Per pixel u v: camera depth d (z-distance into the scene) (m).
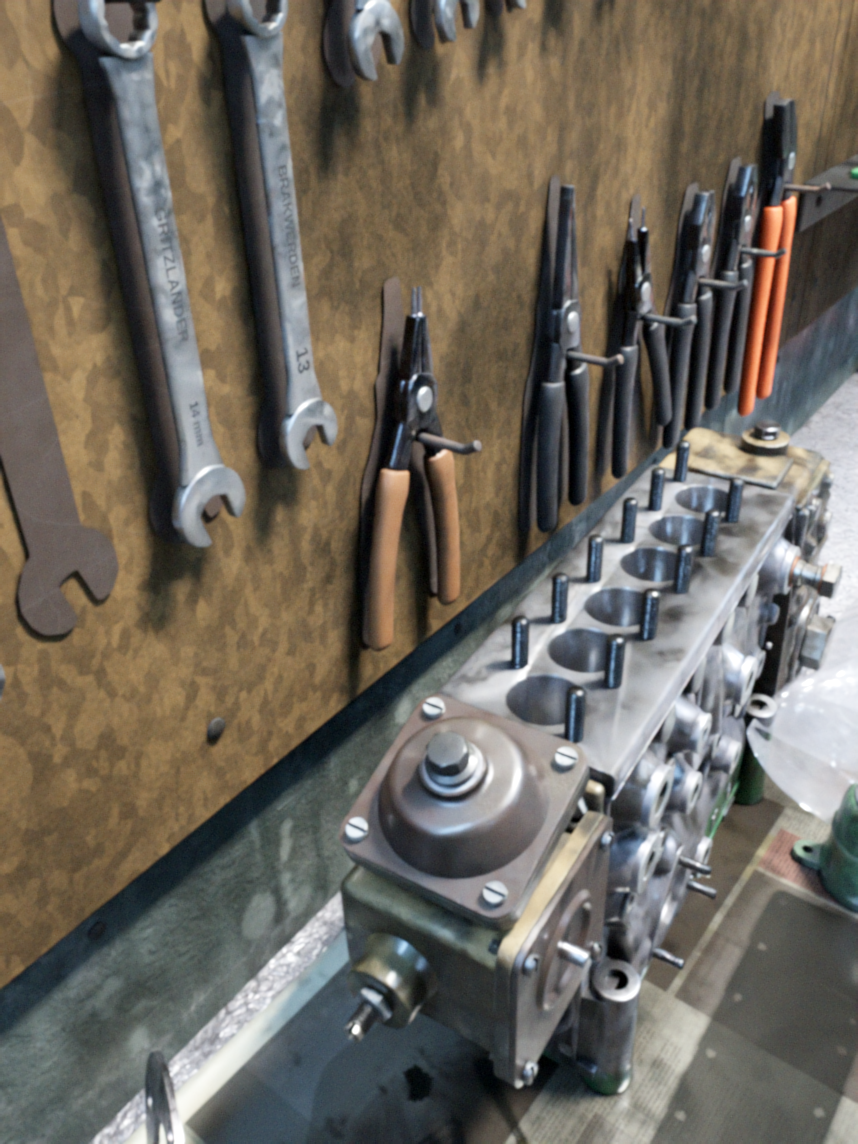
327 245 0.394
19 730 0.343
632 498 0.501
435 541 0.512
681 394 0.703
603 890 0.393
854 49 0.829
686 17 0.577
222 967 0.518
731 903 0.574
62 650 0.348
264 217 0.361
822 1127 0.465
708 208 0.648
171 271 0.320
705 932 0.558
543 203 0.513
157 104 0.313
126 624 0.369
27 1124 0.433
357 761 0.565
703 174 0.662
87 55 0.288
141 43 0.285
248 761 0.454
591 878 0.371
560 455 0.614
